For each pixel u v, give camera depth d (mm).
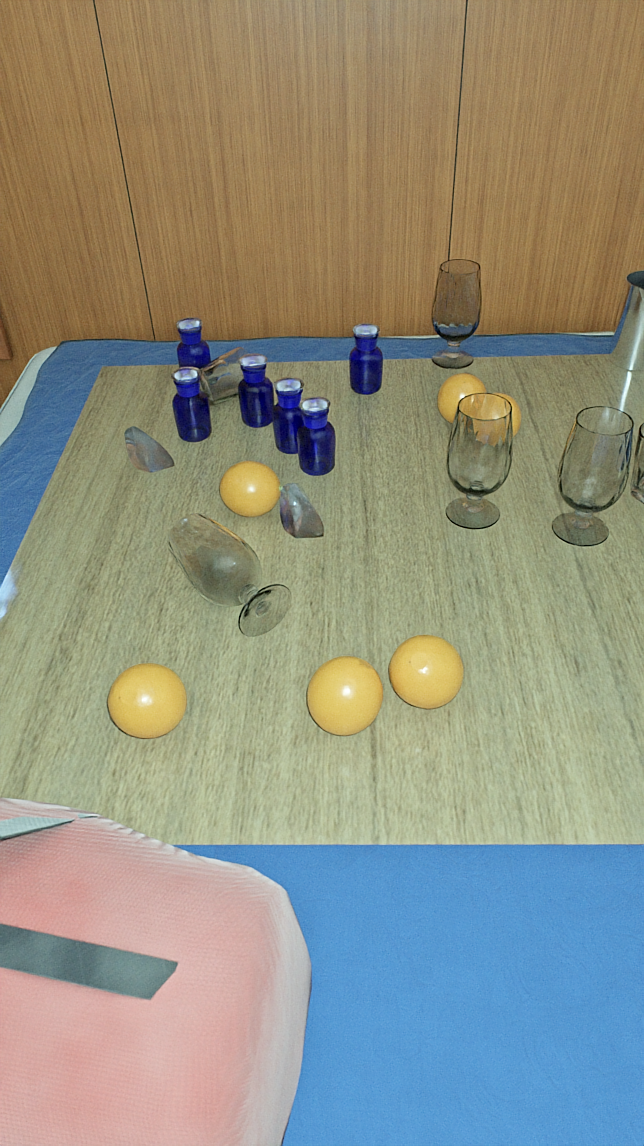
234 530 1129
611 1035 636
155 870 506
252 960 461
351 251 1536
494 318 1618
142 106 1381
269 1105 474
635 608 986
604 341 1514
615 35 1300
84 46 1325
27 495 1211
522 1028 642
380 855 757
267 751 848
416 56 1325
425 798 800
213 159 1434
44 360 1557
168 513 1164
